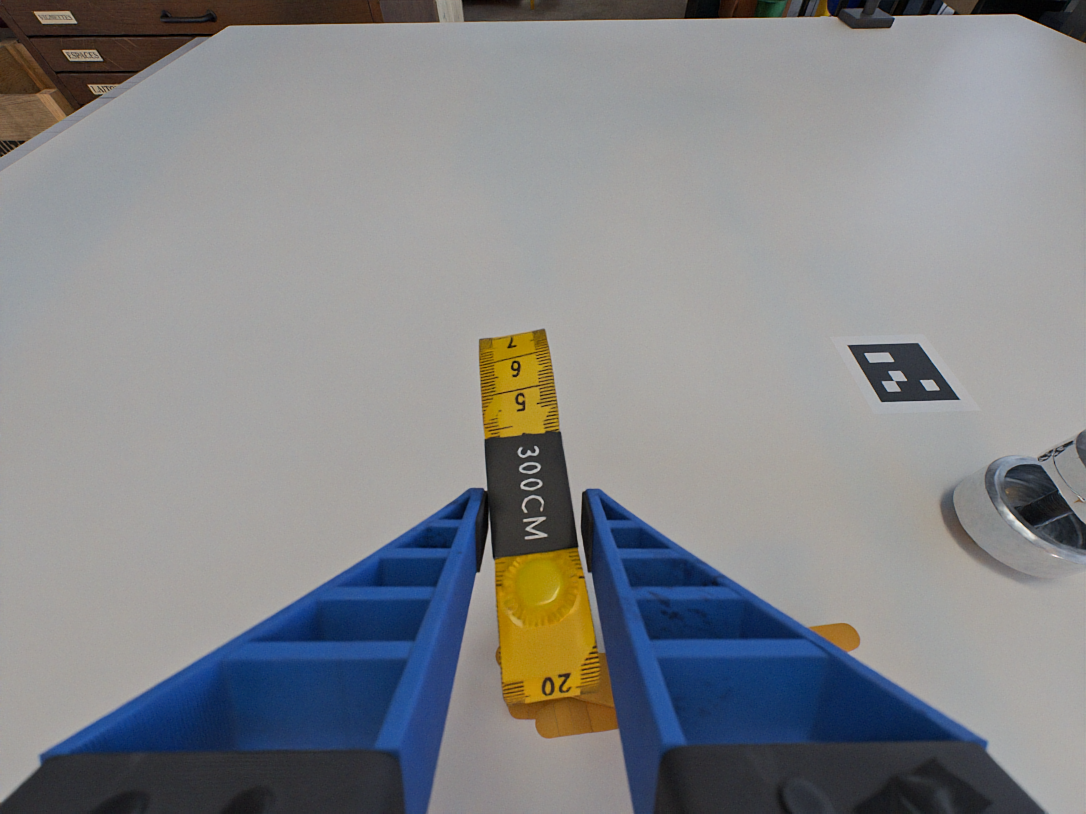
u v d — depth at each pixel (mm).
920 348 267
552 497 108
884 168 402
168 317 292
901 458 222
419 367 263
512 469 110
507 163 417
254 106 509
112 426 240
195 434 236
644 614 72
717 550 195
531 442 114
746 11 2988
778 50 606
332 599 69
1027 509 182
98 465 225
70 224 362
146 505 212
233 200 382
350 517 207
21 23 962
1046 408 239
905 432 231
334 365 265
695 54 600
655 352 268
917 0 2865
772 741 63
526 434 115
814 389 249
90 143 454
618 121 471
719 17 3337
